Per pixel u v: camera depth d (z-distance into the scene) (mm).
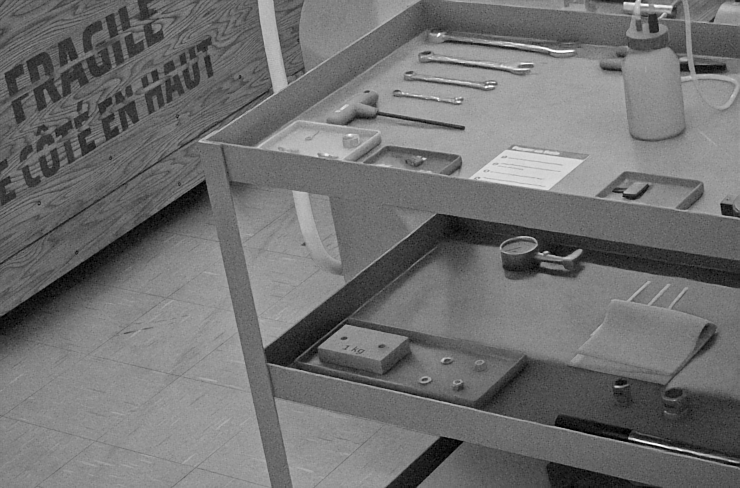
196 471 3443
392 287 2819
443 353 2628
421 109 2574
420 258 2882
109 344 3899
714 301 2642
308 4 3654
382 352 2612
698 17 3198
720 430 2372
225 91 4228
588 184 2304
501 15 2738
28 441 3622
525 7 2709
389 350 2614
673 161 2322
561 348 2598
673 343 2541
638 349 2553
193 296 4022
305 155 2389
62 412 3695
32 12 3762
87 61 3893
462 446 2962
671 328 2555
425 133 2505
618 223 2164
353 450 3423
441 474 2905
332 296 2728
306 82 2622
